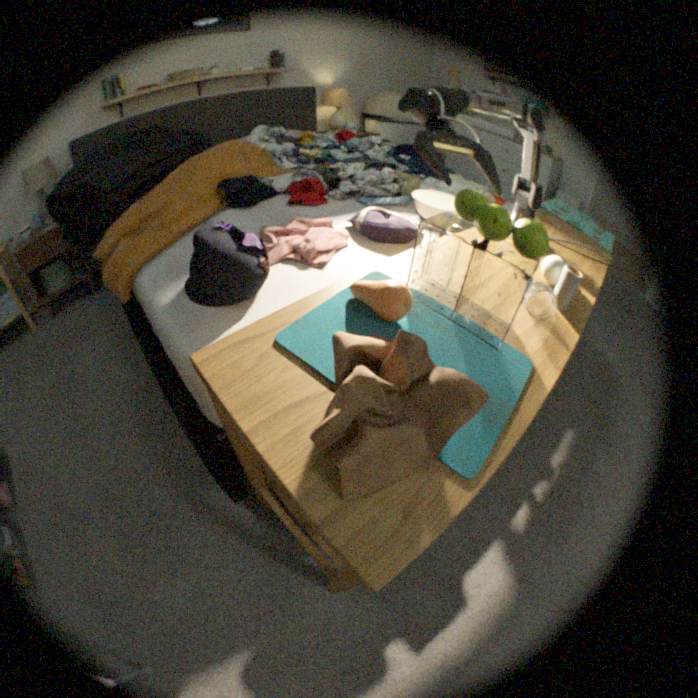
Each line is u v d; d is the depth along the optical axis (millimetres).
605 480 966
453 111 464
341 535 334
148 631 752
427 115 470
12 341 1735
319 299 588
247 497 1095
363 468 360
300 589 883
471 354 488
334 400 395
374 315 550
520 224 390
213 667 690
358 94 2402
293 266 944
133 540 973
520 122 511
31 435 1243
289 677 676
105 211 1175
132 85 1352
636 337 1552
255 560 949
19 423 1287
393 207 1244
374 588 292
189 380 743
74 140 1337
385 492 363
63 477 1114
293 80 1997
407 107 463
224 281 770
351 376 397
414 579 876
